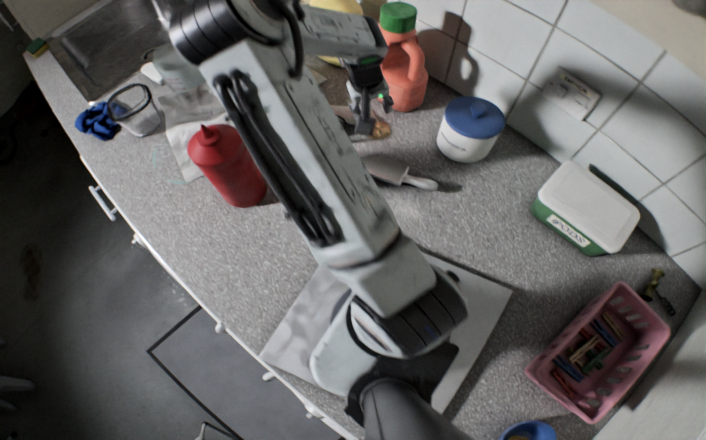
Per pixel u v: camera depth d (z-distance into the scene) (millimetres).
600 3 170
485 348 636
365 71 506
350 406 415
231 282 672
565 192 638
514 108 731
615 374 583
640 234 707
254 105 242
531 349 634
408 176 718
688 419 396
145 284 1574
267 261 686
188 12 211
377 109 797
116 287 1565
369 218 287
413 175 744
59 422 1318
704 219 548
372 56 416
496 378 617
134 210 718
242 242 697
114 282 1573
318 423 1386
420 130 780
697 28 135
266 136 250
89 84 843
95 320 1509
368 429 217
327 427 1380
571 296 665
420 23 702
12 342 1441
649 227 684
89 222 1671
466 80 762
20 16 801
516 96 699
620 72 481
